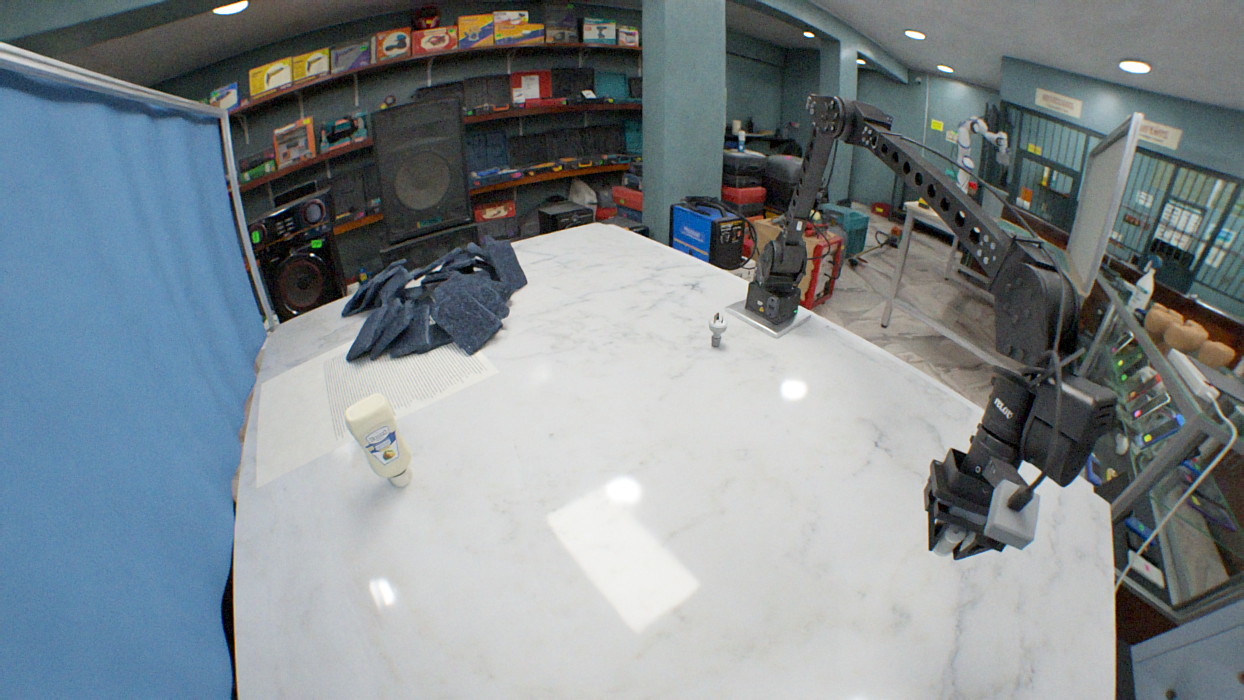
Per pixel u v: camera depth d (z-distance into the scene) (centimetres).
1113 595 19.9
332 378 72.7
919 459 54.0
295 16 134.0
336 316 97.3
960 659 24.4
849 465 55.1
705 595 39.9
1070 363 16.4
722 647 33.9
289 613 29.1
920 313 209.3
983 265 24.4
